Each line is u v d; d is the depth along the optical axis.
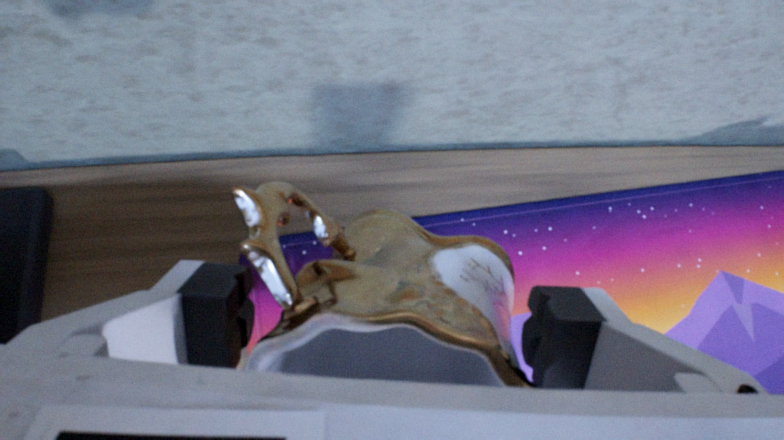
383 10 0.225
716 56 0.285
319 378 0.051
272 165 0.329
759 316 0.343
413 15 0.230
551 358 0.089
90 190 0.303
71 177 0.304
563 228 0.343
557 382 0.089
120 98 0.259
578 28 0.251
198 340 0.087
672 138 0.393
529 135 0.361
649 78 0.303
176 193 0.312
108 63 0.232
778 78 0.315
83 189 0.303
